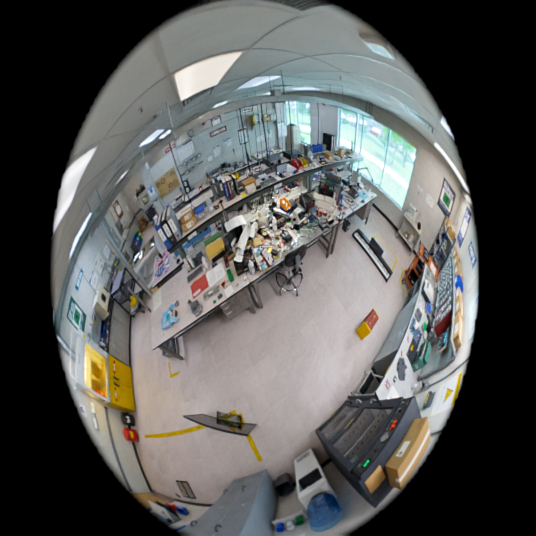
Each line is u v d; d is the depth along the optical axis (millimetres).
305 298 2499
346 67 492
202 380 2003
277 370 1986
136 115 430
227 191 1700
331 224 2159
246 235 2079
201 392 1896
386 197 2902
